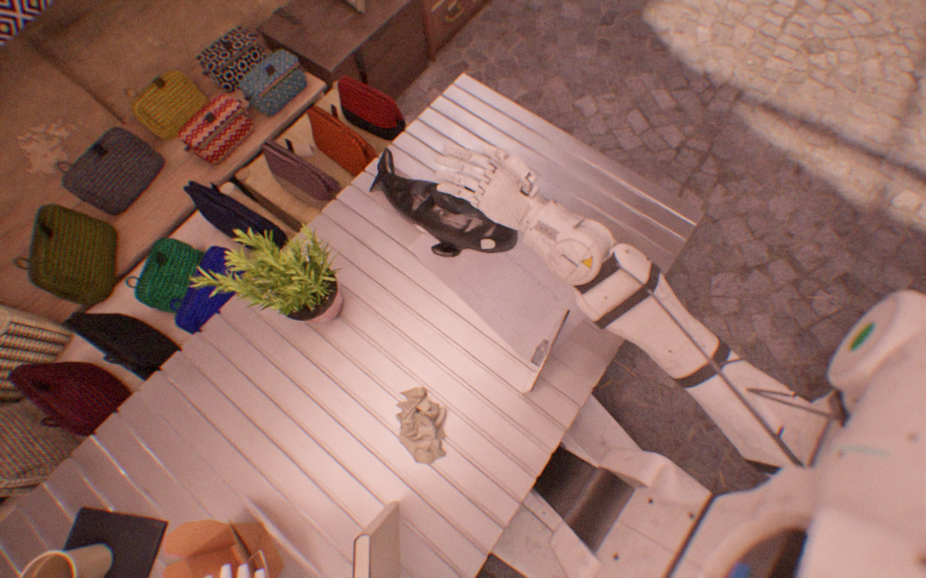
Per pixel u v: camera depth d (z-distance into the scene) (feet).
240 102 4.322
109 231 3.893
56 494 2.415
